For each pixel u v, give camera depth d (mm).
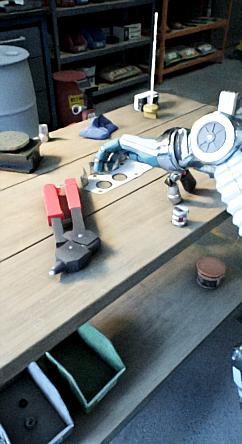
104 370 1129
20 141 958
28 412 1034
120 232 764
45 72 2902
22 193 887
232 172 471
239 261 1877
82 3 3207
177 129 535
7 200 863
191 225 782
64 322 584
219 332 1538
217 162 478
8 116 2249
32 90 2346
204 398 1320
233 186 470
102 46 3489
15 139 968
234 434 1227
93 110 1567
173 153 523
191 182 860
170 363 1156
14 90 2202
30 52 2735
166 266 1499
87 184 914
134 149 574
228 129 465
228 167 471
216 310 1320
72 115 3138
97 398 1010
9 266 686
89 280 655
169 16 4451
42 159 1027
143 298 1364
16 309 605
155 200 860
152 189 899
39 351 567
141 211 824
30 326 578
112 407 1050
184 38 4795
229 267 1494
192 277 1449
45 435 987
